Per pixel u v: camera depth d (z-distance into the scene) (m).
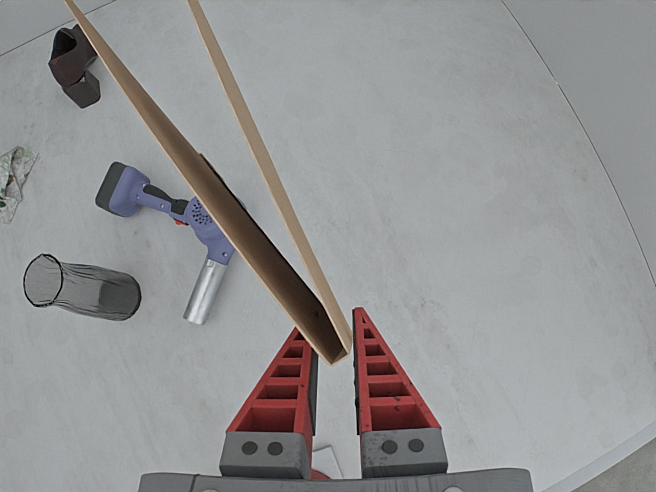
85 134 0.675
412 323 0.607
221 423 0.570
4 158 0.624
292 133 0.675
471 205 0.650
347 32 0.725
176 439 0.562
